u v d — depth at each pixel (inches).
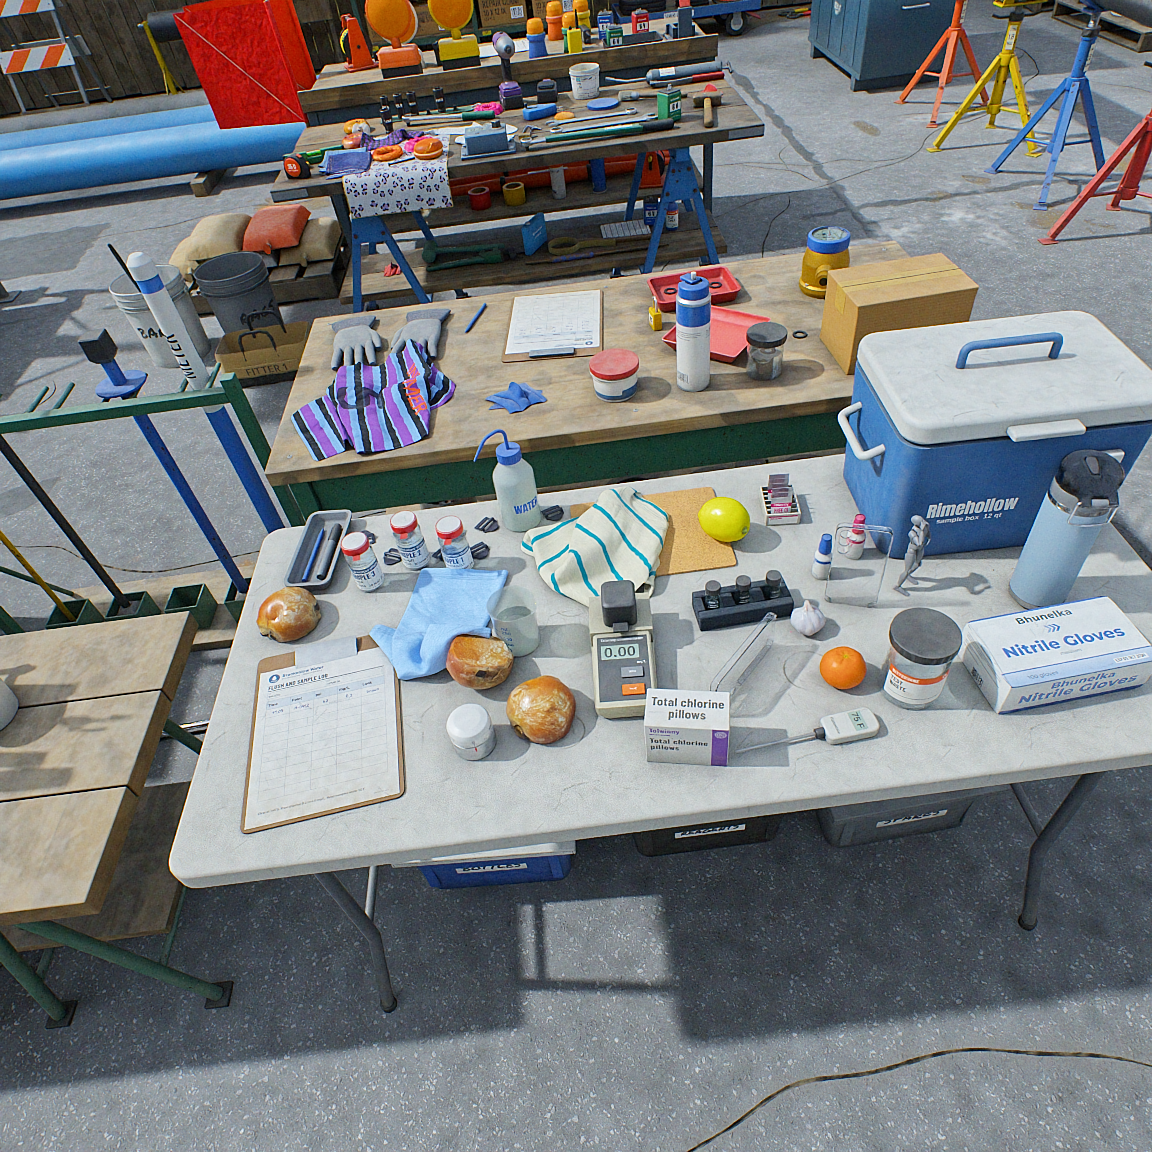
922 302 58.56
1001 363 46.40
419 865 63.00
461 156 110.29
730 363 65.14
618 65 131.02
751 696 44.77
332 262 155.80
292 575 54.70
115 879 64.52
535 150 110.39
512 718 43.72
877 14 200.09
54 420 69.74
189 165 206.08
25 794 51.55
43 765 53.05
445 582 53.43
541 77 131.28
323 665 49.33
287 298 155.05
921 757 41.07
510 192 148.72
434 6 127.07
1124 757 40.20
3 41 275.96
